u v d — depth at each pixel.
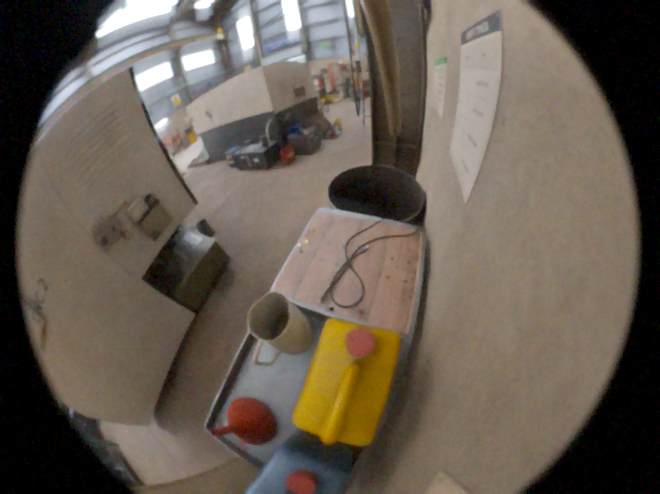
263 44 6.783
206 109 2.350
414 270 0.538
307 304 0.523
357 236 0.653
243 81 1.818
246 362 0.421
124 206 0.552
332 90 8.123
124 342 0.535
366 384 0.198
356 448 0.249
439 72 0.497
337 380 0.206
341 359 0.225
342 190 1.226
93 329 0.320
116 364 0.418
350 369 0.182
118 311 0.534
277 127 2.451
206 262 1.326
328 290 0.541
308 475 0.103
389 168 1.117
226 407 0.329
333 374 0.213
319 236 0.677
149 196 0.647
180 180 0.886
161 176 0.745
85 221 0.312
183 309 1.060
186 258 1.298
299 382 0.381
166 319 0.906
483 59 0.126
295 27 5.579
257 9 4.171
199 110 2.388
